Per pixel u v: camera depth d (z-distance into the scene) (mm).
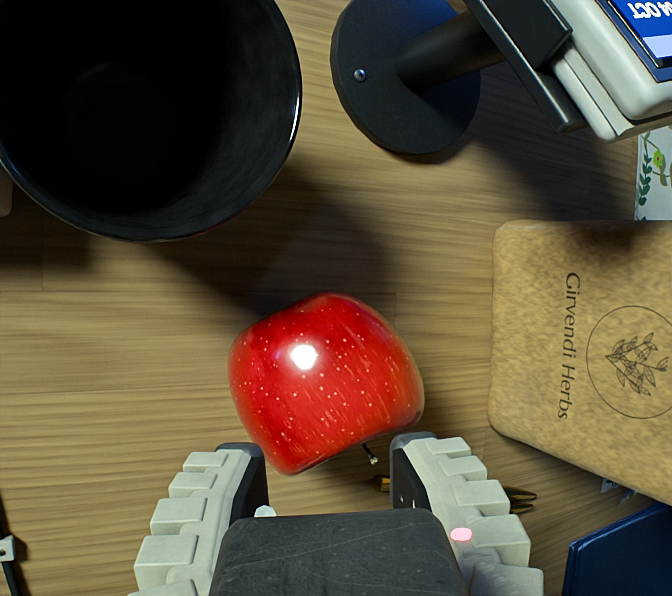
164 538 100
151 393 223
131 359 217
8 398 196
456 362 300
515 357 292
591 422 247
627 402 229
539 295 274
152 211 175
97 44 176
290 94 150
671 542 443
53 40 152
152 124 203
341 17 237
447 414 302
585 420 251
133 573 227
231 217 144
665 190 382
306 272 250
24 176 120
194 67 187
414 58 235
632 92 128
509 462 333
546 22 137
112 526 221
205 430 236
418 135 261
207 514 109
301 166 242
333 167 250
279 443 191
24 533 203
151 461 226
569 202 330
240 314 238
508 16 147
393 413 189
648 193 371
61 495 209
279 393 187
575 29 135
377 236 266
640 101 127
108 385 214
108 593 222
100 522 218
